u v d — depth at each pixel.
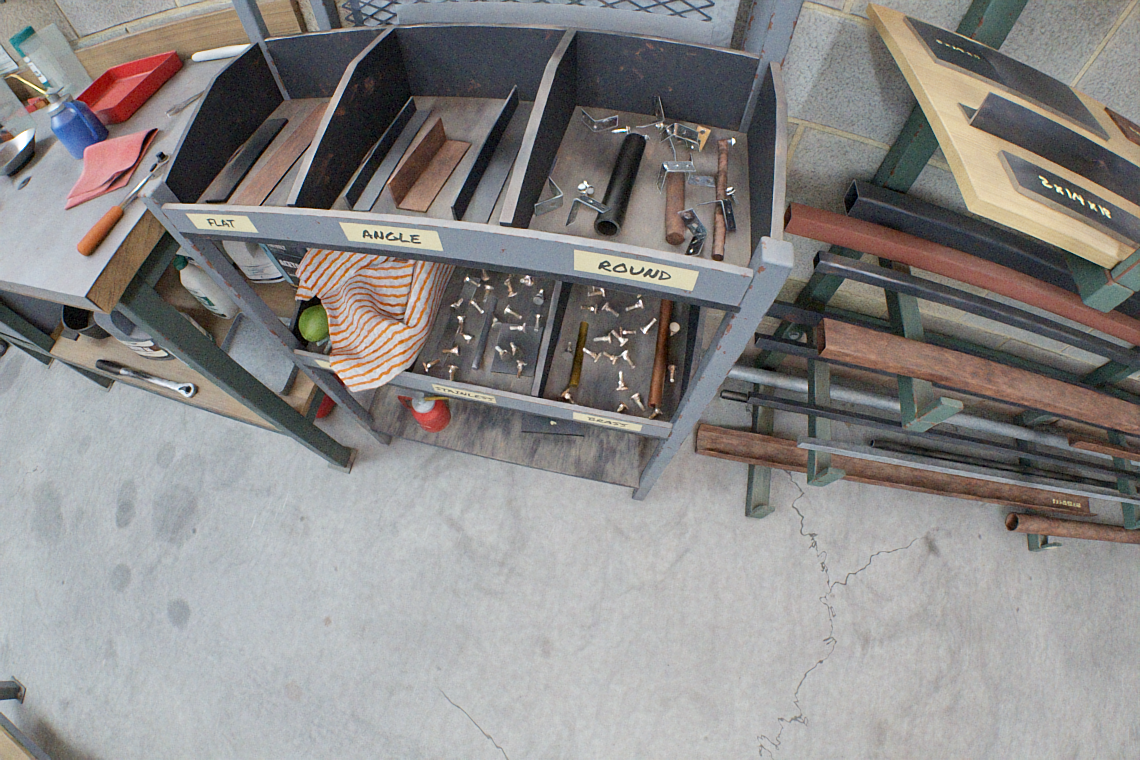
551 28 0.477
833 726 0.941
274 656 1.010
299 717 0.944
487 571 1.137
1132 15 0.320
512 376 0.820
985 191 0.270
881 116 0.634
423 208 0.481
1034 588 1.052
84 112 0.530
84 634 0.967
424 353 0.840
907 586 1.092
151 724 0.881
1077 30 0.378
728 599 1.102
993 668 0.961
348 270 0.839
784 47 0.434
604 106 0.566
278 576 1.107
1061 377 0.932
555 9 0.594
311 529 1.169
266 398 0.866
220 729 0.904
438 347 0.842
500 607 1.097
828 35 0.547
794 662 1.023
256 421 0.990
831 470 0.788
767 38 0.431
